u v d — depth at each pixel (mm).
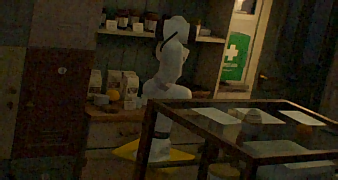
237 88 4523
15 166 3091
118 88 3734
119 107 3511
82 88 3183
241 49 4343
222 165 1941
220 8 4013
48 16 2958
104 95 3500
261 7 4511
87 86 3198
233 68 4353
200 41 4156
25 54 2939
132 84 3657
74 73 3138
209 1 4100
